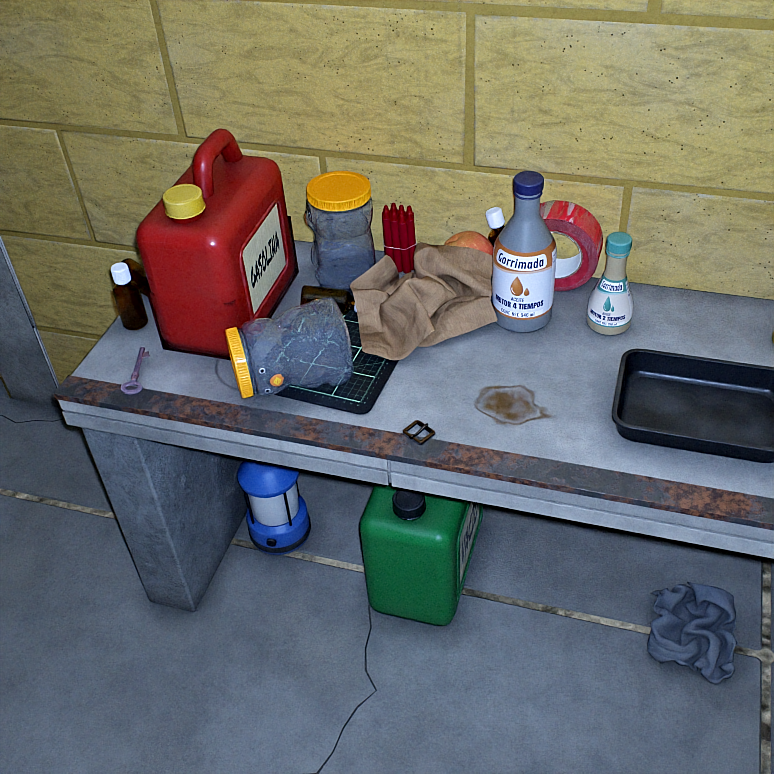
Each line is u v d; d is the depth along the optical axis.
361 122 1.330
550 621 1.551
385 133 1.330
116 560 1.696
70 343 1.852
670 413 1.161
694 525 1.068
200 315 1.237
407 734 1.421
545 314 1.283
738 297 1.326
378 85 1.283
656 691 1.449
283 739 1.426
